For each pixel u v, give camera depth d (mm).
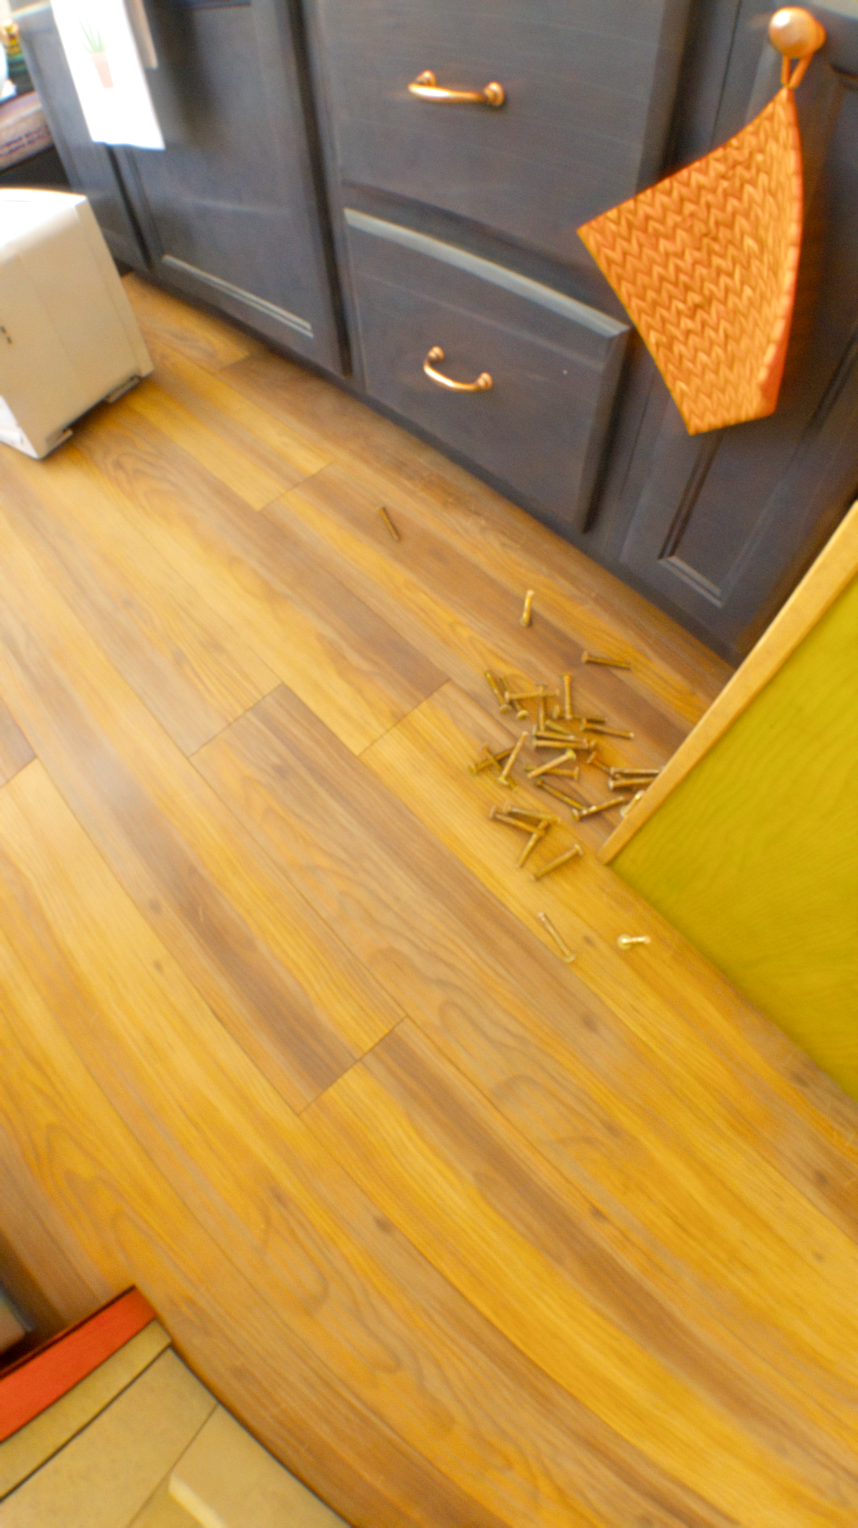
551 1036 614
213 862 697
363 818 713
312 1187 562
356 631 813
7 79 1211
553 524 858
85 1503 258
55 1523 226
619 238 387
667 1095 585
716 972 631
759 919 493
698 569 610
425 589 837
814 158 270
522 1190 556
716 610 618
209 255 850
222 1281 523
